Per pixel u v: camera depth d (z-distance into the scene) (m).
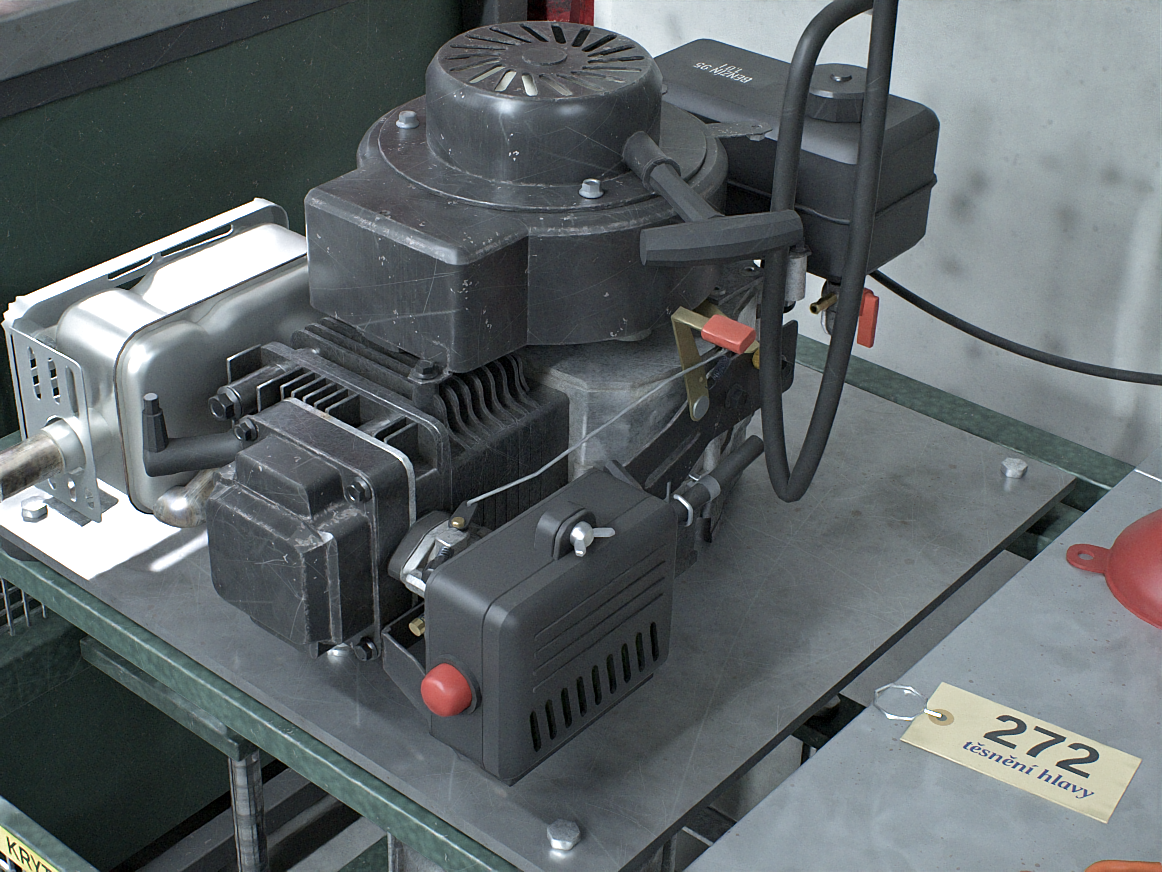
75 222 1.345
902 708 0.909
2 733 1.470
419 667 0.853
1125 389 1.378
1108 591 0.994
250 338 0.947
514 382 0.917
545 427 0.919
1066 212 1.350
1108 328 1.367
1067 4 1.289
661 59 1.088
